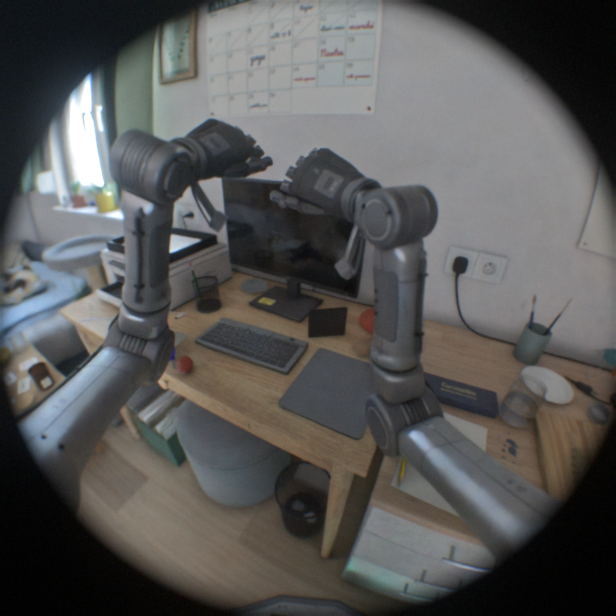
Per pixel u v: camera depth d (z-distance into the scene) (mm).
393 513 424
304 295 991
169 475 1114
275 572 836
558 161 581
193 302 947
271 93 810
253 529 960
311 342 781
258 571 835
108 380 348
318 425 550
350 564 694
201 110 941
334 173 409
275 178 940
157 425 1095
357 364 704
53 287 1474
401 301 366
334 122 778
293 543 925
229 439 896
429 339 813
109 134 857
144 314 427
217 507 1020
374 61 658
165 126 1041
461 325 880
